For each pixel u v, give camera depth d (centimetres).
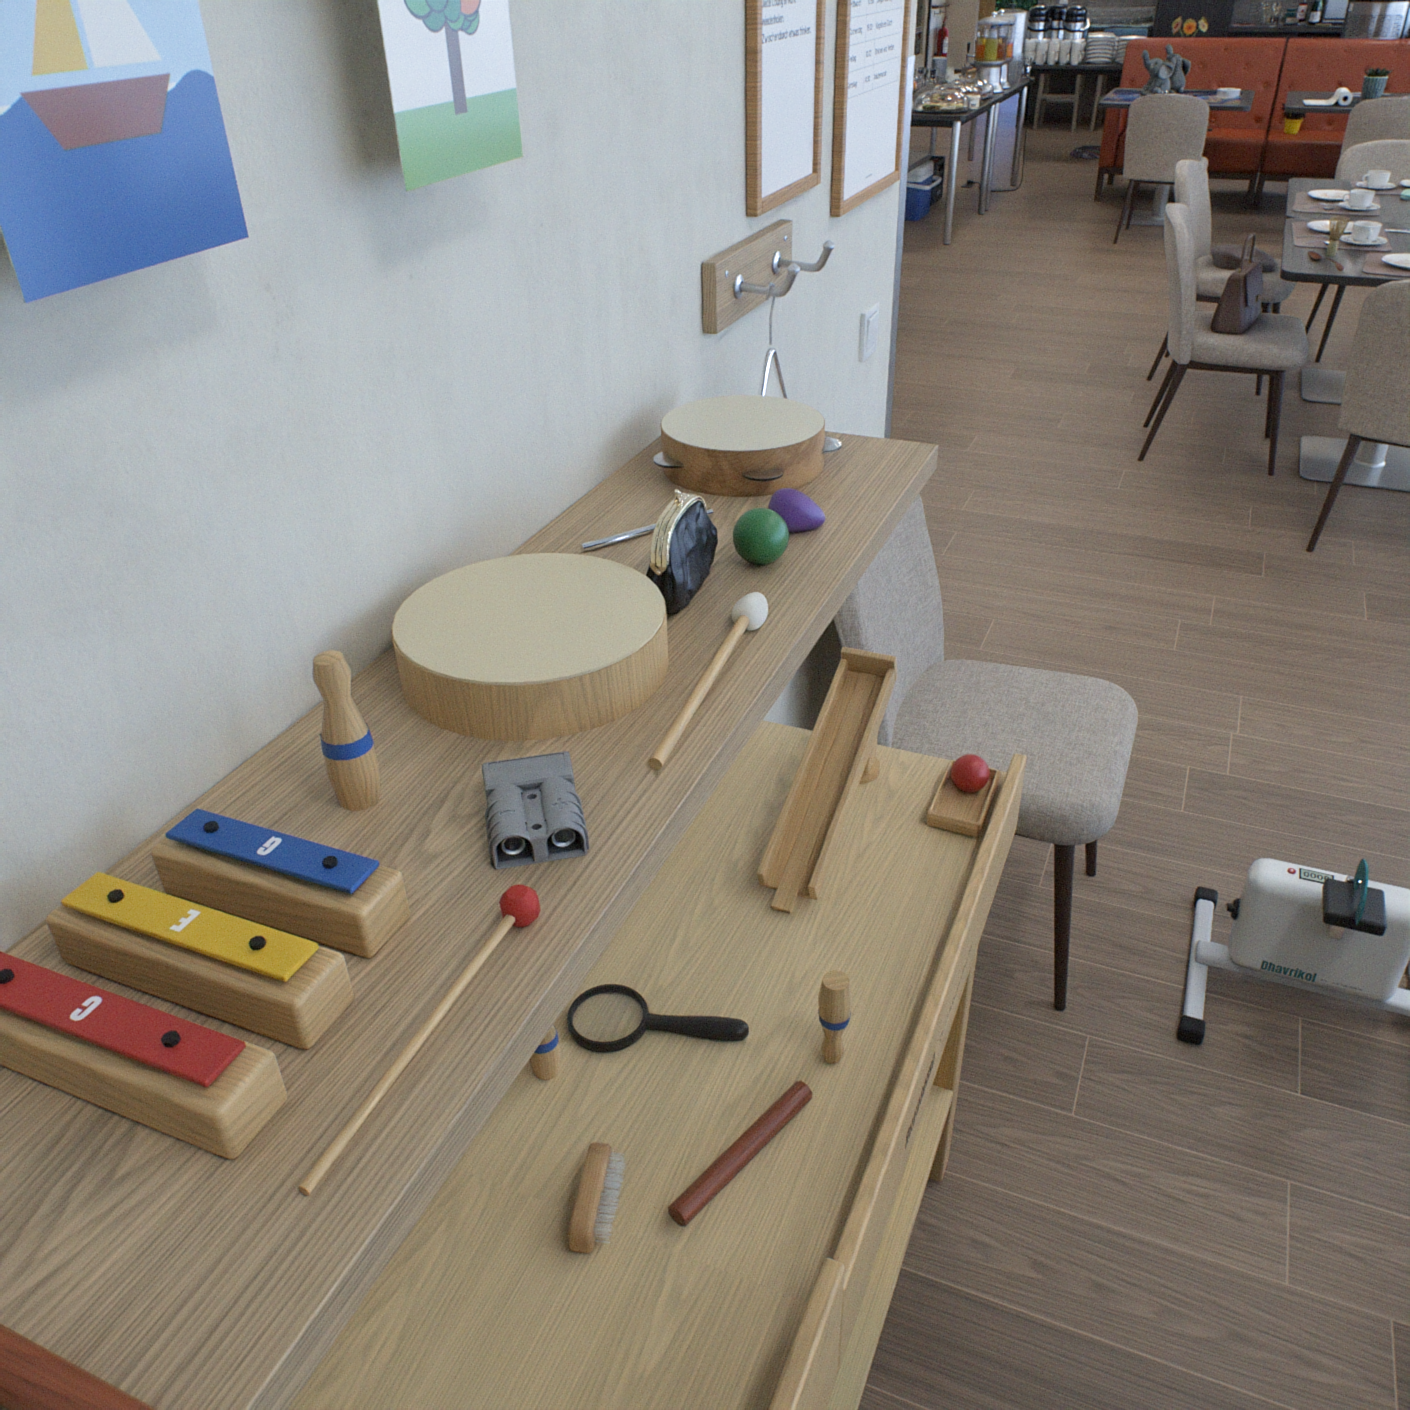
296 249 76.9
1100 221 808.7
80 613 67.1
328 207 78.9
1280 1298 171.8
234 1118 53.8
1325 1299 171.5
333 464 84.3
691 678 89.6
